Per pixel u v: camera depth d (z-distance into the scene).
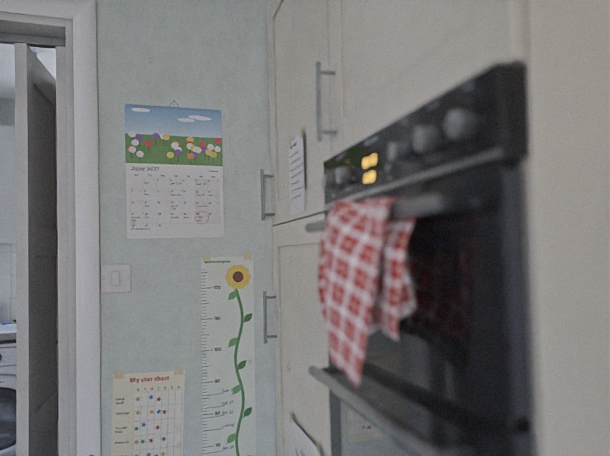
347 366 0.756
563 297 0.578
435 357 0.695
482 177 0.591
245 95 1.722
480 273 0.597
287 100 1.532
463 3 0.673
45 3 1.540
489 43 0.610
